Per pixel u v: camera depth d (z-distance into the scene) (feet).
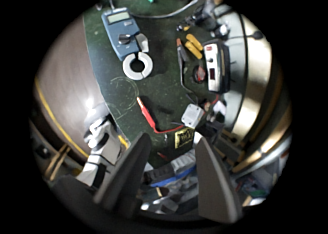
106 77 0.351
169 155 1.092
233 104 0.991
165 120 0.722
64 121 1.459
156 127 0.716
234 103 0.960
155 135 0.759
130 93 0.480
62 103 1.198
